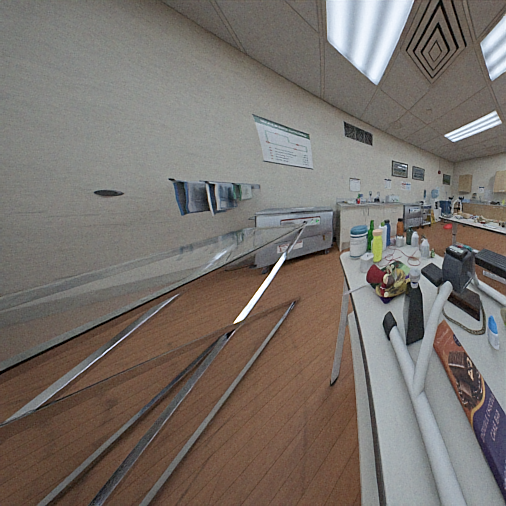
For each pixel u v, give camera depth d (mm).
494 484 265
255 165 1924
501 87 1898
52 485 840
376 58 1576
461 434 285
